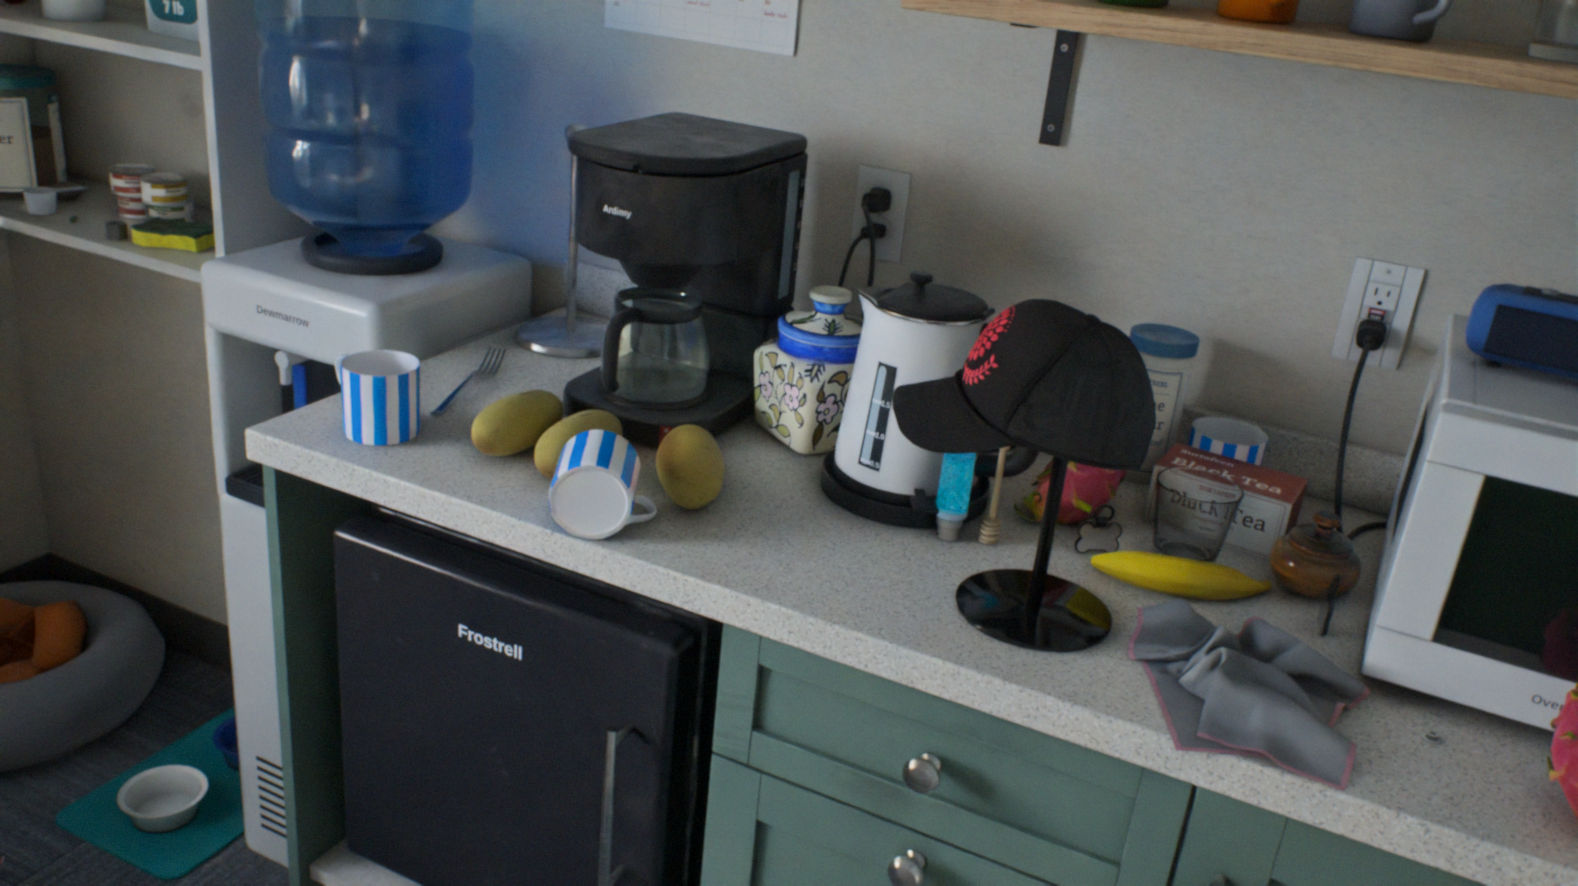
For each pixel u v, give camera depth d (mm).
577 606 1369
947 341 1303
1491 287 1159
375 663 1515
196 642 2585
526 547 1293
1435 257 1406
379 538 1464
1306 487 1521
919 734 1189
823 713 1230
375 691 1530
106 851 2088
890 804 1218
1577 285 1355
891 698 1181
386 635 1492
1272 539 1354
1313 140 1423
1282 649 1146
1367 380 1474
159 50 1780
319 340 1676
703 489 1311
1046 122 1535
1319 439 1499
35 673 2346
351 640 1521
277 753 1983
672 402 1503
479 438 1379
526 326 1782
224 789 2246
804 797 1261
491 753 1474
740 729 1270
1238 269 1499
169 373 2378
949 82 1581
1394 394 1466
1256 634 1170
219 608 2524
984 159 1591
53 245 2412
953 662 1120
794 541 1299
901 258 1678
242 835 2151
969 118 1584
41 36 1874
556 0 1786
